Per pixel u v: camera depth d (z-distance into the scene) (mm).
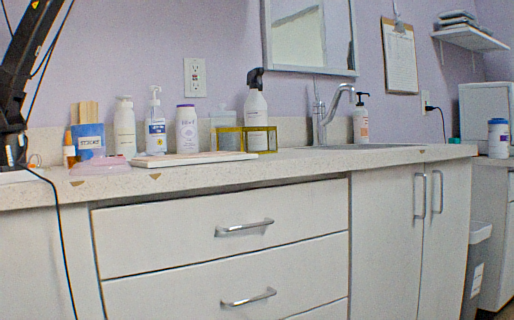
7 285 506
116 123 962
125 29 1037
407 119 1709
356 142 1447
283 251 791
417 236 1028
